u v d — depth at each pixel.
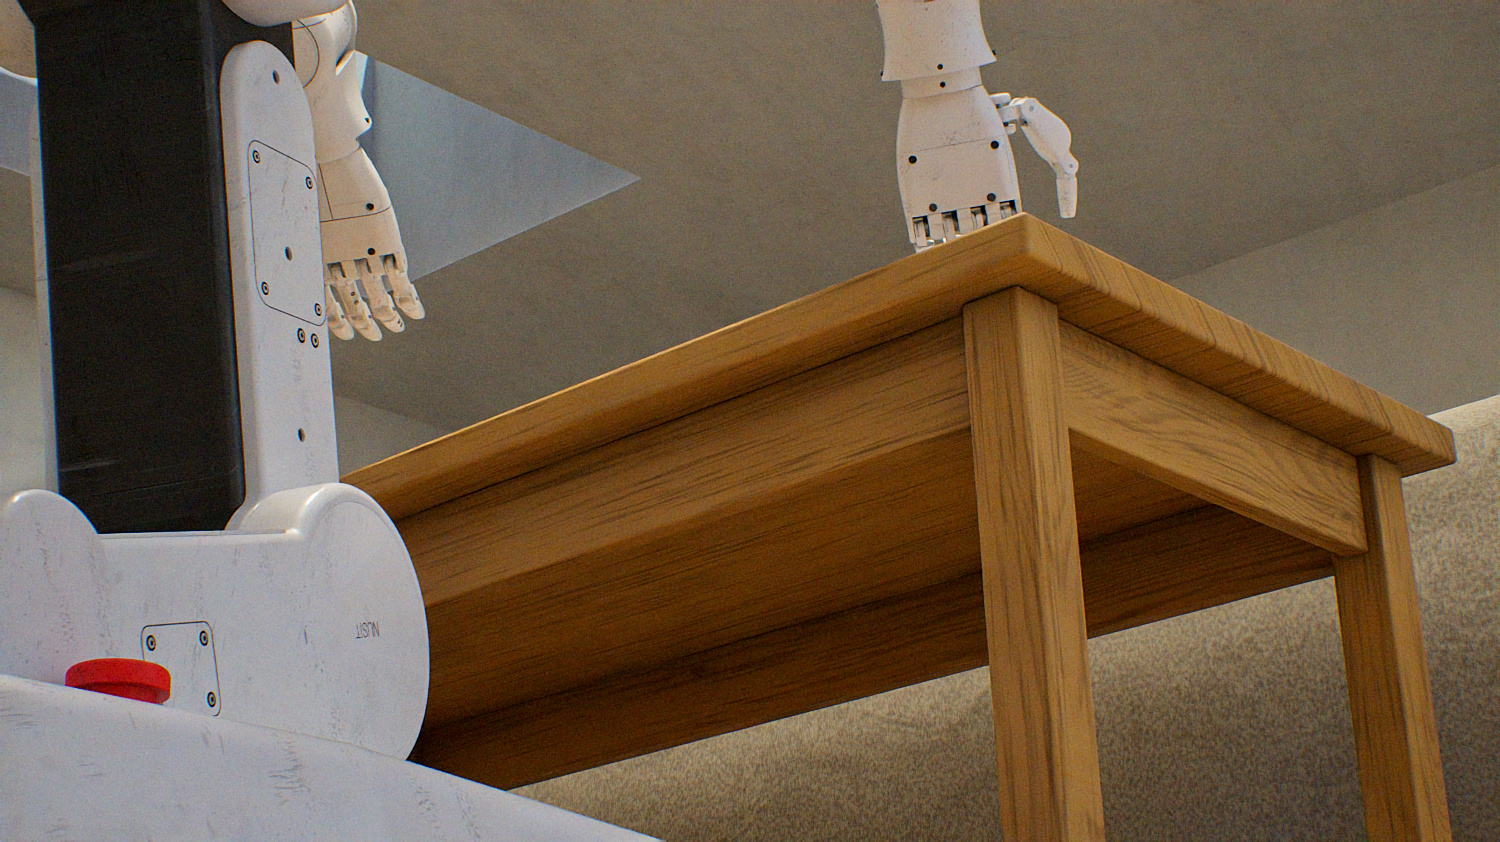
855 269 6.102
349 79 1.883
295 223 1.418
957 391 1.562
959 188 1.779
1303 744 1.927
